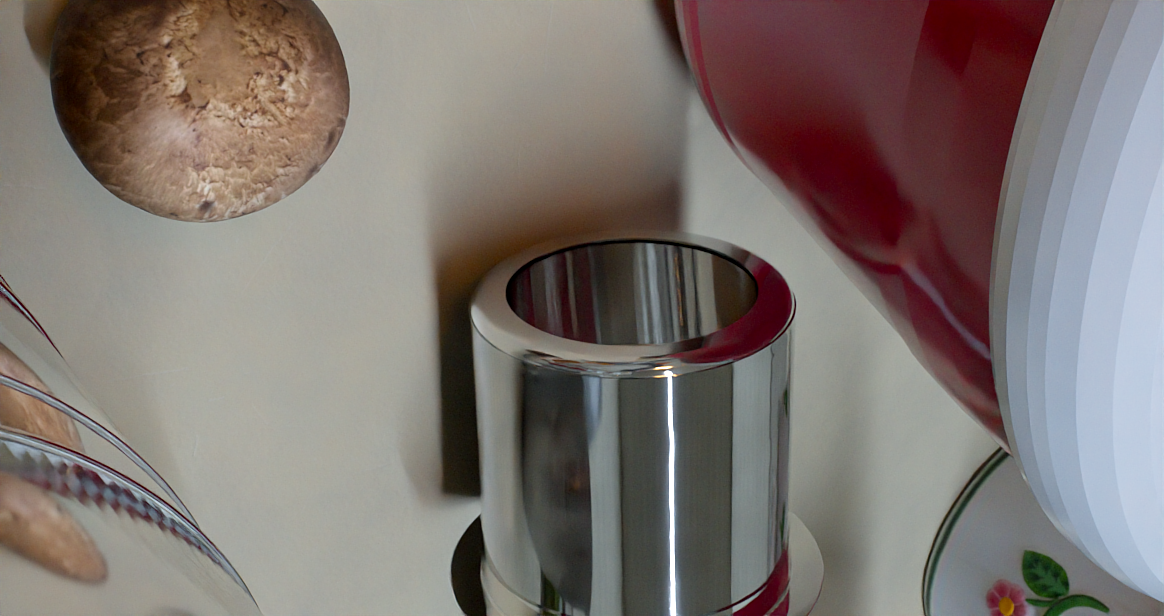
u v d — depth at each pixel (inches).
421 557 16.03
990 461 21.30
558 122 14.54
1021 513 20.71
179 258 12.91
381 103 13.35
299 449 14.50
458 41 13.52
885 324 18.74
